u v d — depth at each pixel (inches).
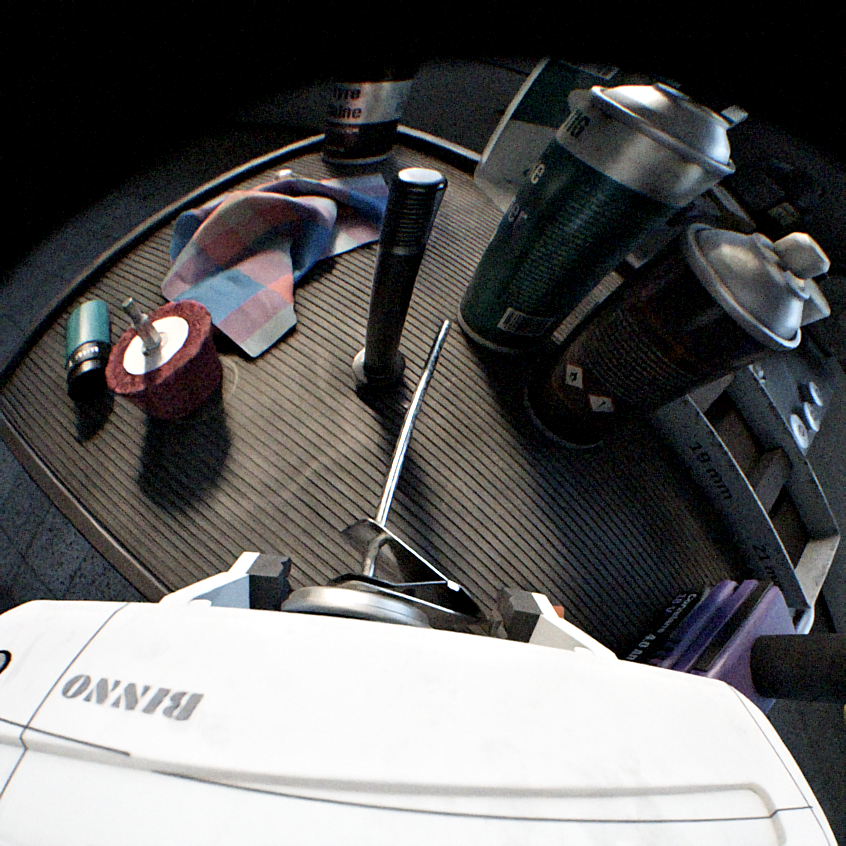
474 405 8.15
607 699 3.01
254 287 4.94
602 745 2.60
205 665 2.03
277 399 6.69
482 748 2.27
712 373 4.65
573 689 2.96
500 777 2.15
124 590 34.02
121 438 5.46
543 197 2.78
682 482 10.38
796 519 11.81
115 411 5.11
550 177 2.29
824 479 46.58
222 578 3.31
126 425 5.42
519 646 3.22
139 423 5.56
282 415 6.86
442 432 8.13
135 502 6.14
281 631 2.46
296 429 7.08
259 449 6.93
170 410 5.44
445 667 2.69
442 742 2.21
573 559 9.87
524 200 3.02
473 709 2.48
